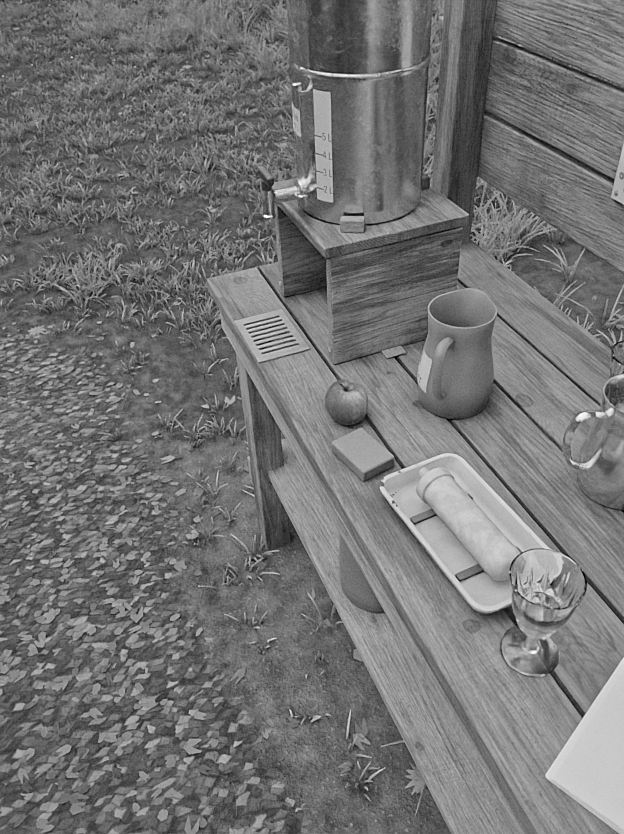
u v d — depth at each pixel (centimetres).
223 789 156.3
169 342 283.0
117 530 211.5
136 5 717.5
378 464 111.1
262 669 176.9
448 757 129.9
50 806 155.4
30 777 160.0
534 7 128.2
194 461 232.5
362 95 110.2
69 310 301.8
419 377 121.0
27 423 249.1
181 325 290.6
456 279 133.0
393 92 110.9
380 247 122.6
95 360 276.1
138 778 158.8
